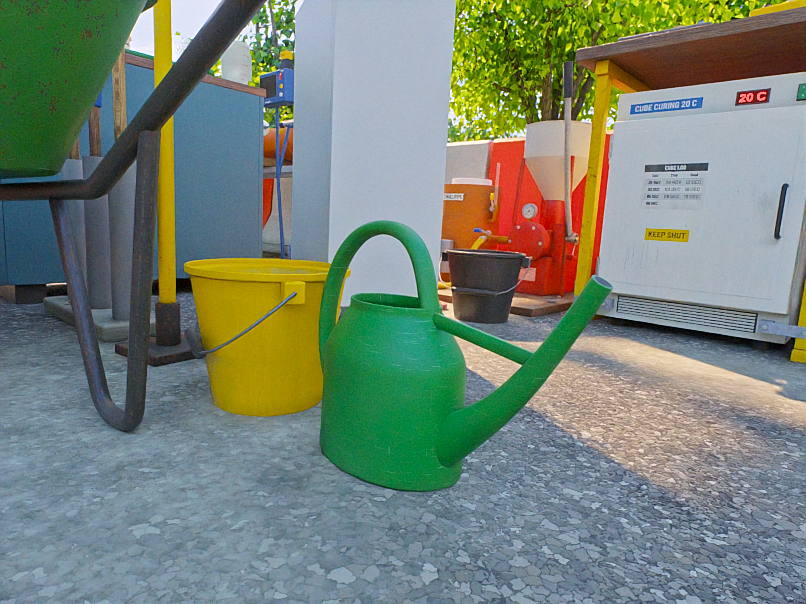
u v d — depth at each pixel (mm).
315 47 1232
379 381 573
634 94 1590
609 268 1651
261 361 748
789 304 1372
